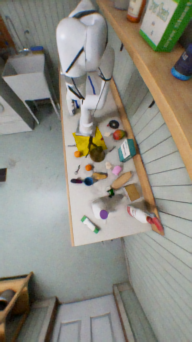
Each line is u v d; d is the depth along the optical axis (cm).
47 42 108.6
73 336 78.2
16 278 114.0
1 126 146.1
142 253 77.6
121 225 58.5
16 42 102.7
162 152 45.4
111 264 123.8
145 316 80.2
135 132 65.5
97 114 82.5
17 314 93.7
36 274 116.7
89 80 94.9
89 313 95.6
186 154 16.7
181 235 40.0
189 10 17.5
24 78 102.3
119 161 70.6
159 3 19.8
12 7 77.6
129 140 56.6
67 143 73.1
